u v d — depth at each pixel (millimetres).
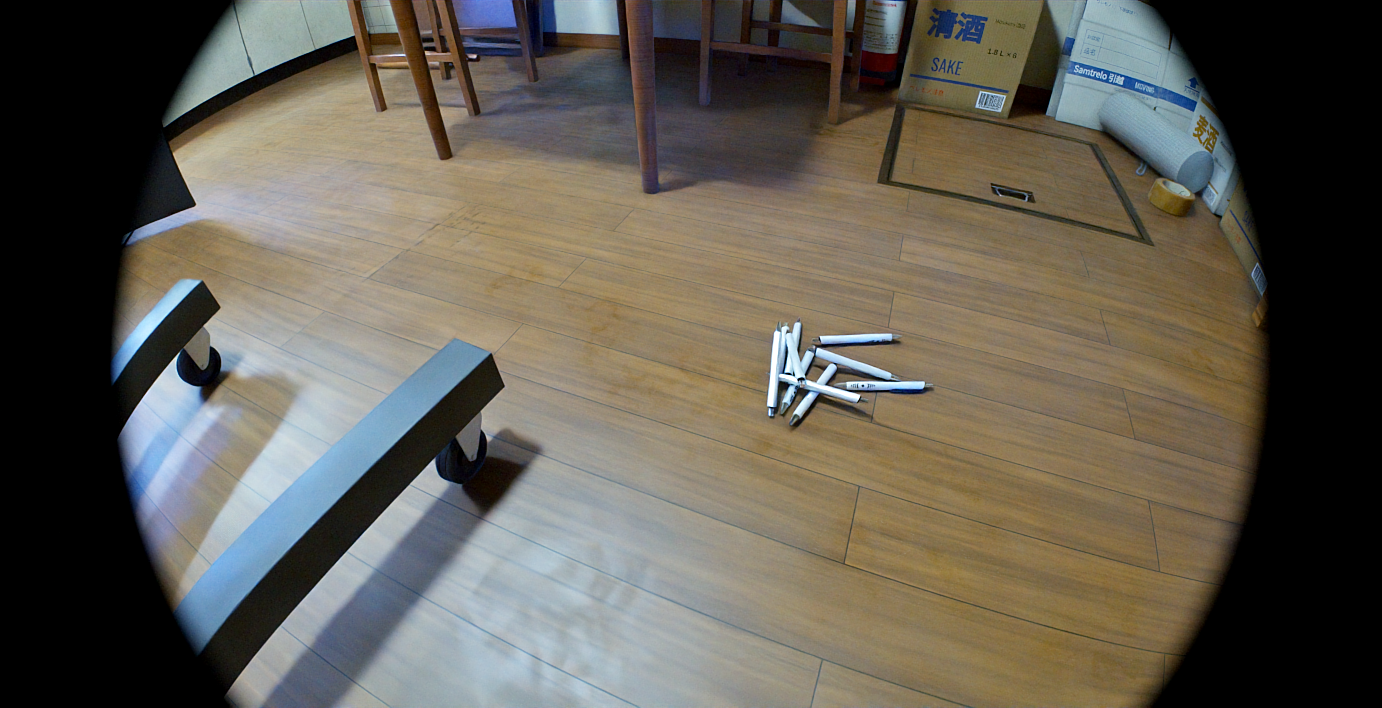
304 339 780
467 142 1356
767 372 697
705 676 445
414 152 1322
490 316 814
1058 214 1060
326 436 640
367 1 2317
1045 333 775
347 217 1071
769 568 519
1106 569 499
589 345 763
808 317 805
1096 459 602
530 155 1274
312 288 881
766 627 476
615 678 444
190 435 634
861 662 450
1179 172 1132
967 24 1369
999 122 1477
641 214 1046
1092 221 1043
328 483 422
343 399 687
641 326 793
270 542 379
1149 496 559
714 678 444
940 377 709
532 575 514
